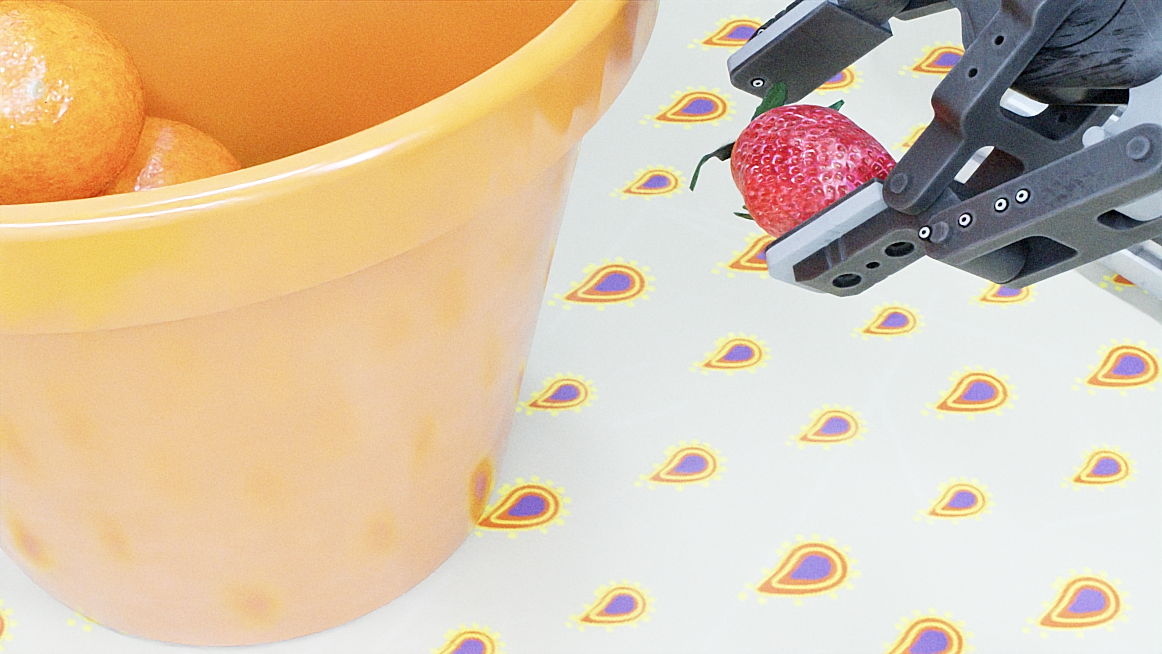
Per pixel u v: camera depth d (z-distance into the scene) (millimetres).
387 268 333
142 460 371
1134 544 549
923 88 711
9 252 273
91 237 273
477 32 485
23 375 330
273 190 278
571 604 528
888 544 547
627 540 545
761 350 604
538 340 604
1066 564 543
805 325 613
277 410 363
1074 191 284
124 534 414
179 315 297
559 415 581
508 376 452
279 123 560
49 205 273
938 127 318
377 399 383
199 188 276
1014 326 616
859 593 533
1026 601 532
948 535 550
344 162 283
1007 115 315
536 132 314
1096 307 625
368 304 341
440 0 489
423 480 448
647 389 590
